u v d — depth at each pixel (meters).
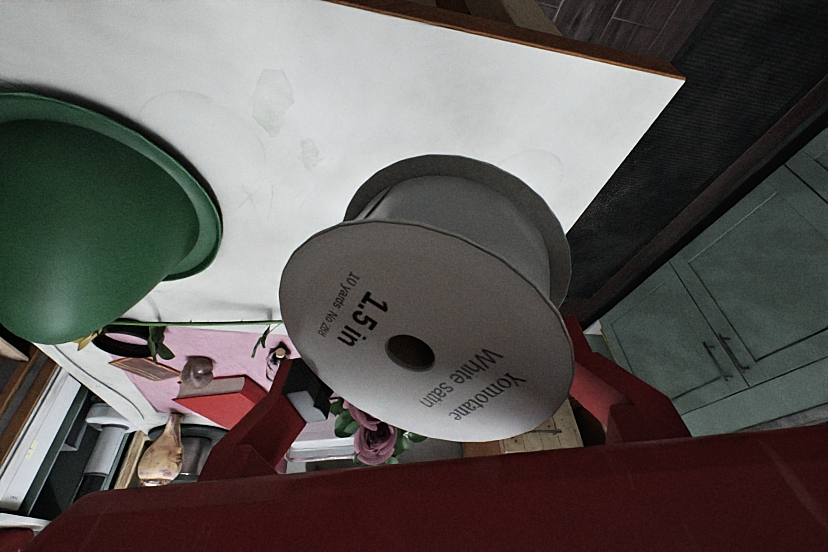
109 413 2.758
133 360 0.649
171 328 0.581
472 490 0.074
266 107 0.310
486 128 0.335
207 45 0.271
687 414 1.623
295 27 0.265
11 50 0.267
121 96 0.296
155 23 0.258
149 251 0.350
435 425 0.120
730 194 1.578
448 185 0.106
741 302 1.456
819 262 1.232
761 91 1.242
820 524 0.058
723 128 1.347
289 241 0.439
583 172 0.381
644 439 0.081
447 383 0.105
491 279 0.079
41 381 2.108
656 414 0.084
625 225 1.731
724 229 1.536
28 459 2.314
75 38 0.263
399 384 0.113
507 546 0.066
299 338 0.116
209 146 0.335
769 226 1.384
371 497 0.078
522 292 0.078
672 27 1.077
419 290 0.087
